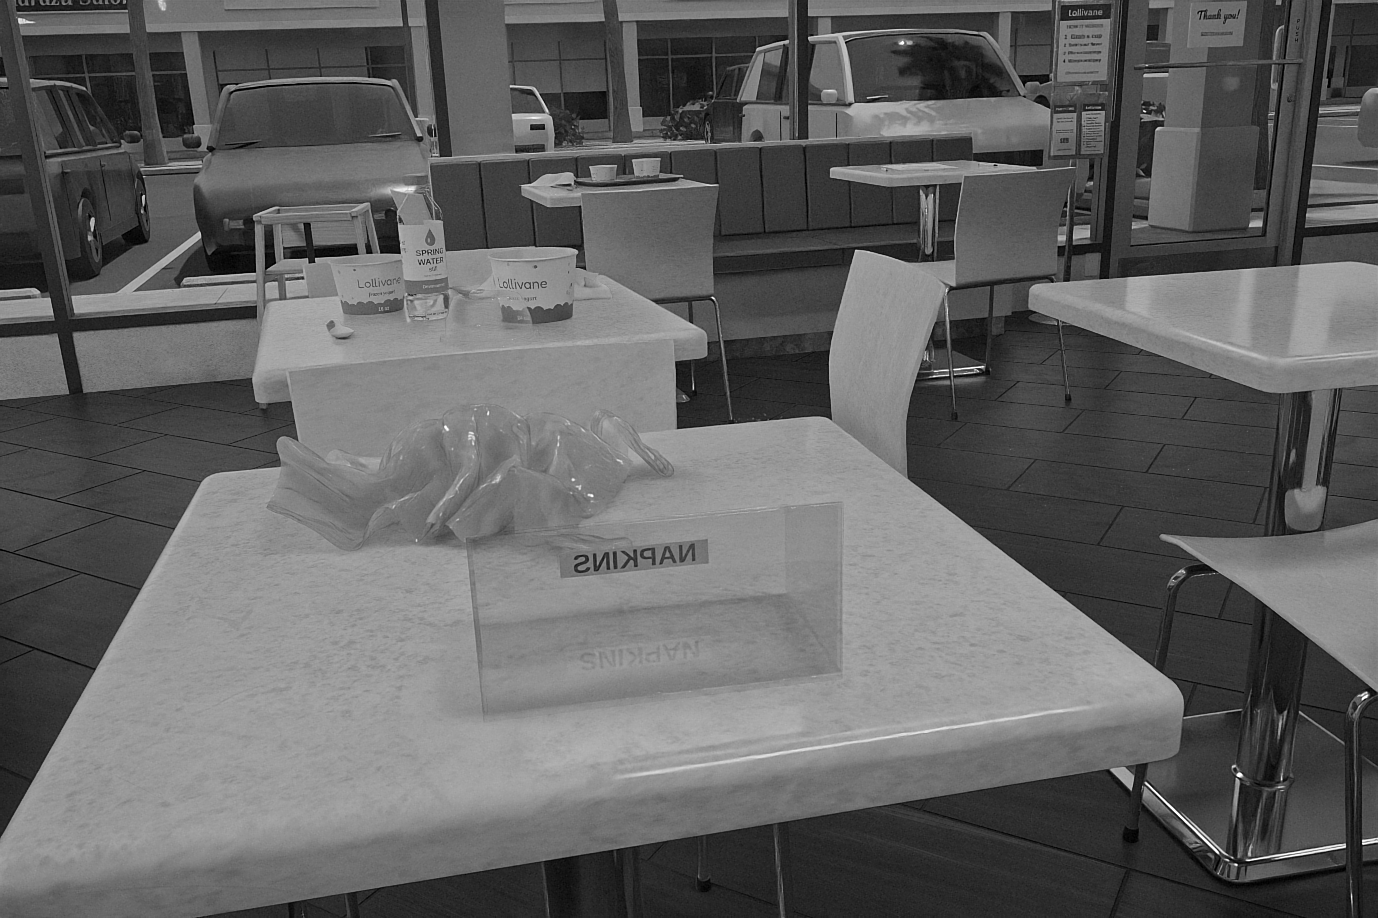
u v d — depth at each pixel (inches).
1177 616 95.09
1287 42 222.82
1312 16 220.73
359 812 20.73
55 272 180.27
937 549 31.28
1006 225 150.45
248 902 20.45
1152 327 58.88
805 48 198.82
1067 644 25.76
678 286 148.91
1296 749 73.88
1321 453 63.82
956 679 24.44
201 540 34.00
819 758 22.21
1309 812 67.57
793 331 191.88
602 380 54.65
